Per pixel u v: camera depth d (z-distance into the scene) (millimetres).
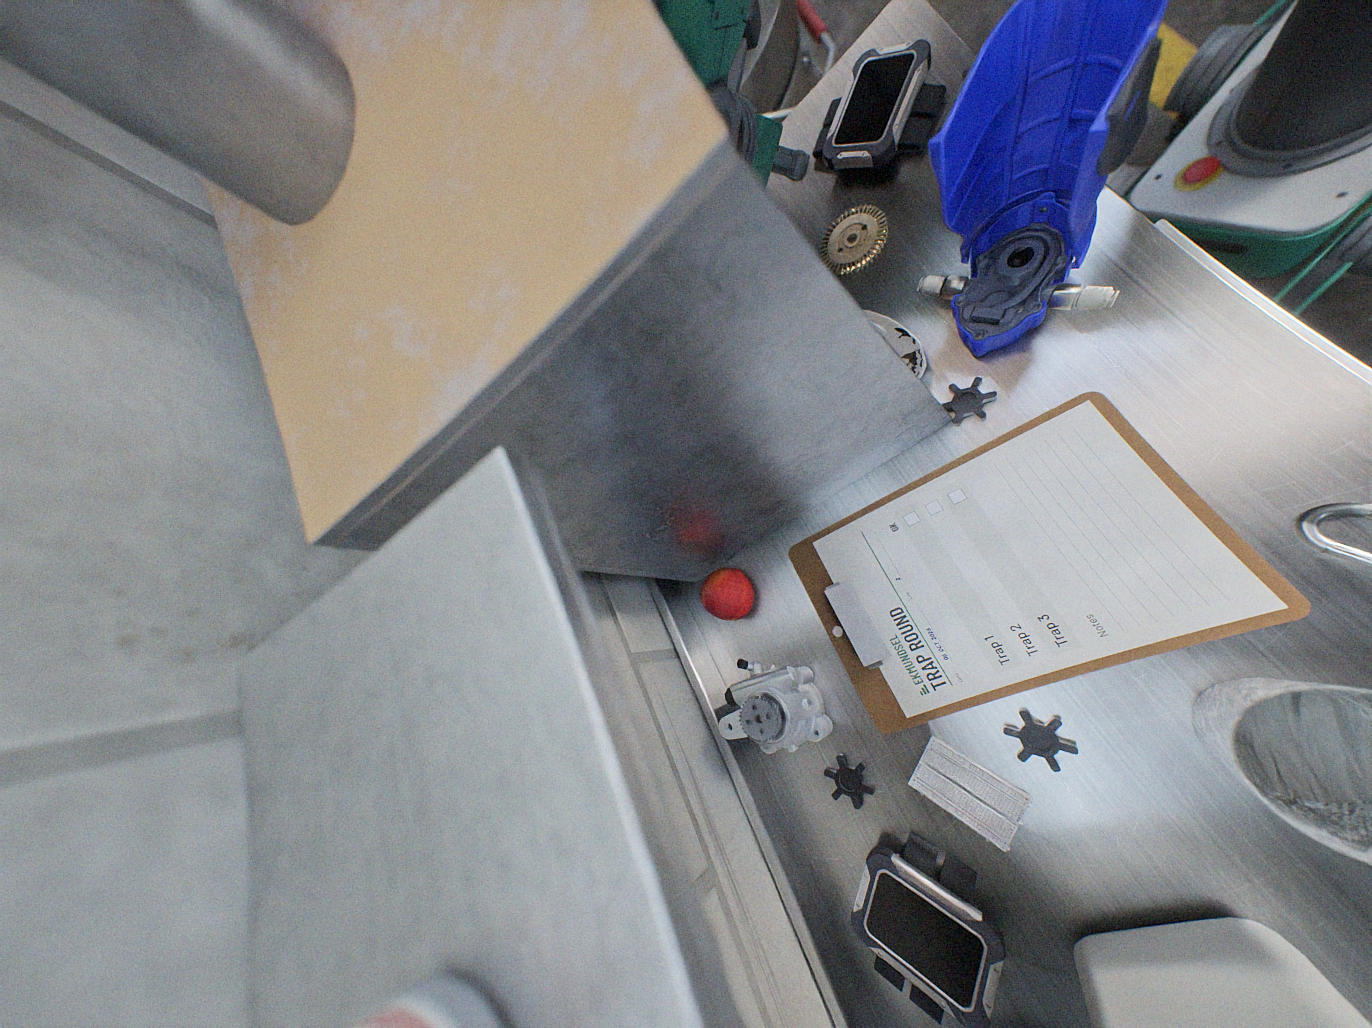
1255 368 504
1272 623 476
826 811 611
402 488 308
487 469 231
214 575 319
